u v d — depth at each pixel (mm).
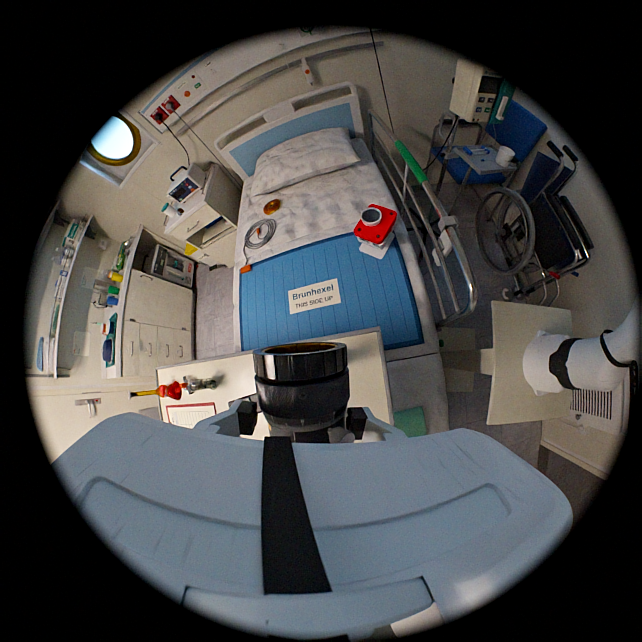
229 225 1153
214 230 1198
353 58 336
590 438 391
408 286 610
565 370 209
